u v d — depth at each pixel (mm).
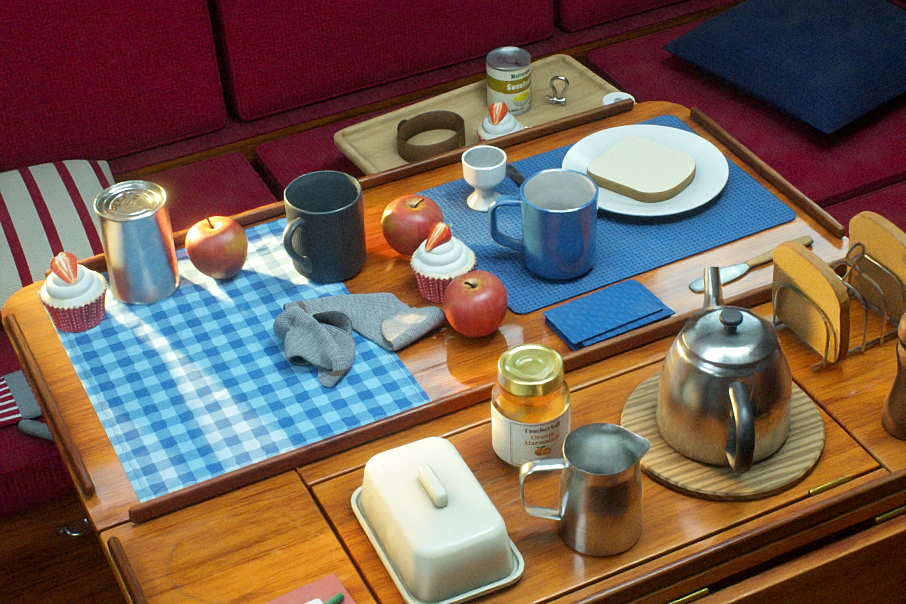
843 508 1466
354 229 1742
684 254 1785
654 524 1470
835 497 1460
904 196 2383
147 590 1431
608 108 2013
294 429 1587
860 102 2460
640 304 1705
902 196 2384
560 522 1451
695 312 1678
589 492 1402
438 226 1720
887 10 2596
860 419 1569
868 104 2468
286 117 2612
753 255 1783
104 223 1698
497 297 1653
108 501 1520
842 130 2513
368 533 1459
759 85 2516
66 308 1692
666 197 1853
